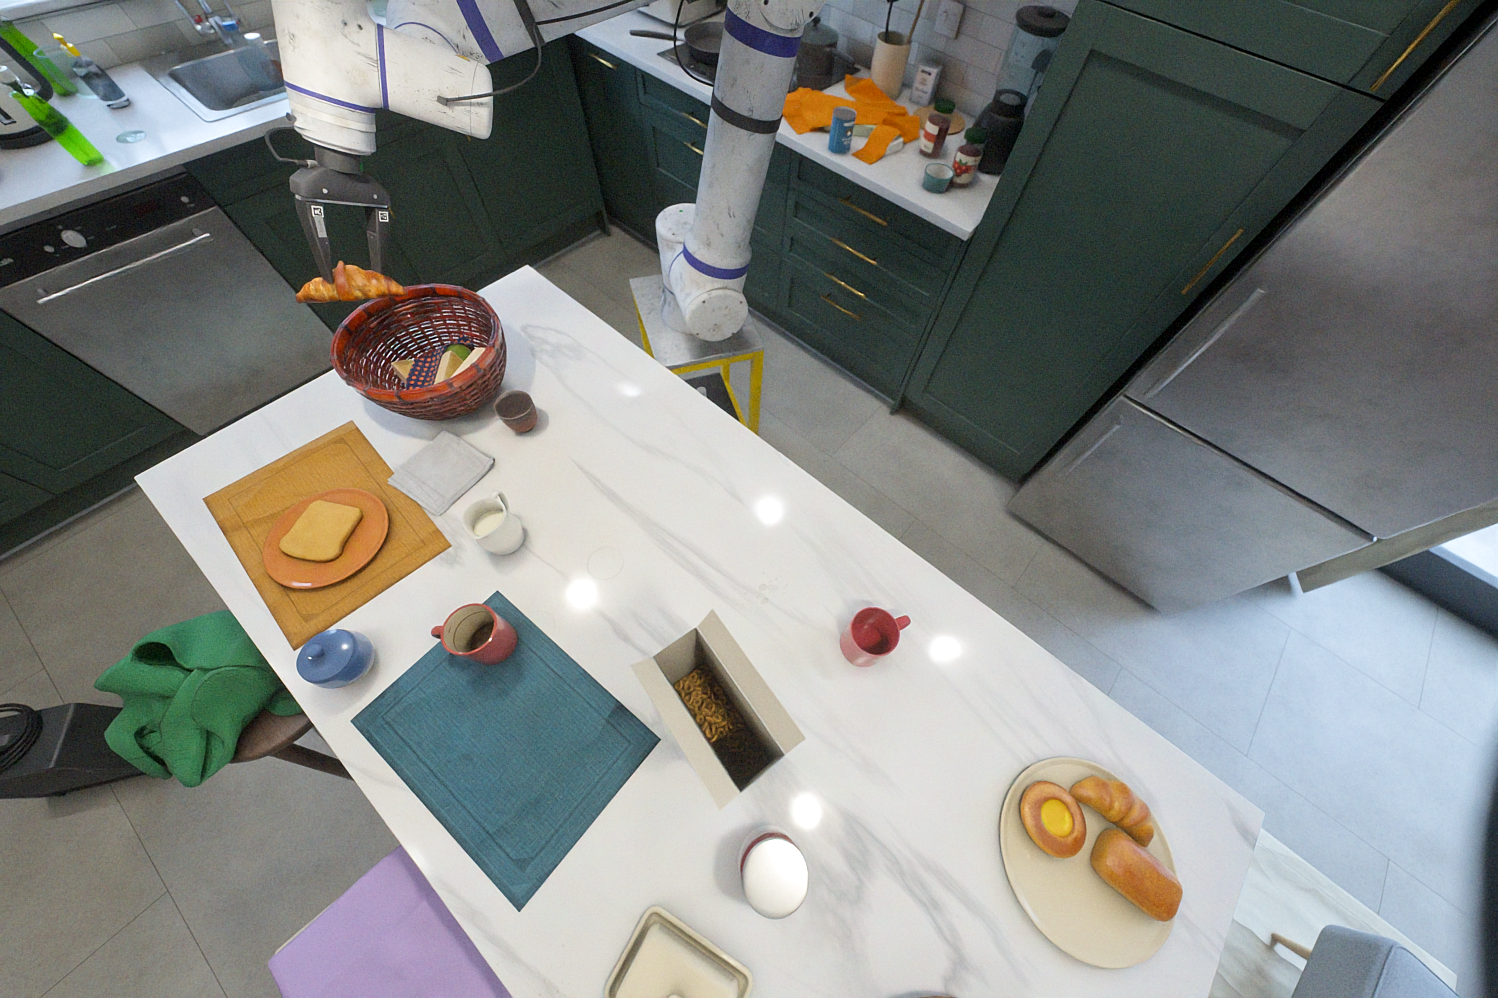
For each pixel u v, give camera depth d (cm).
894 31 175.5
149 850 142.0
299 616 86.4
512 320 122.0
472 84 76.0
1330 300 104.5
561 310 124.6
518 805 75.5
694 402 113.7
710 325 124.6
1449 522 158.3
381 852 145.0
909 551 99.5
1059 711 87.0
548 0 80.3
